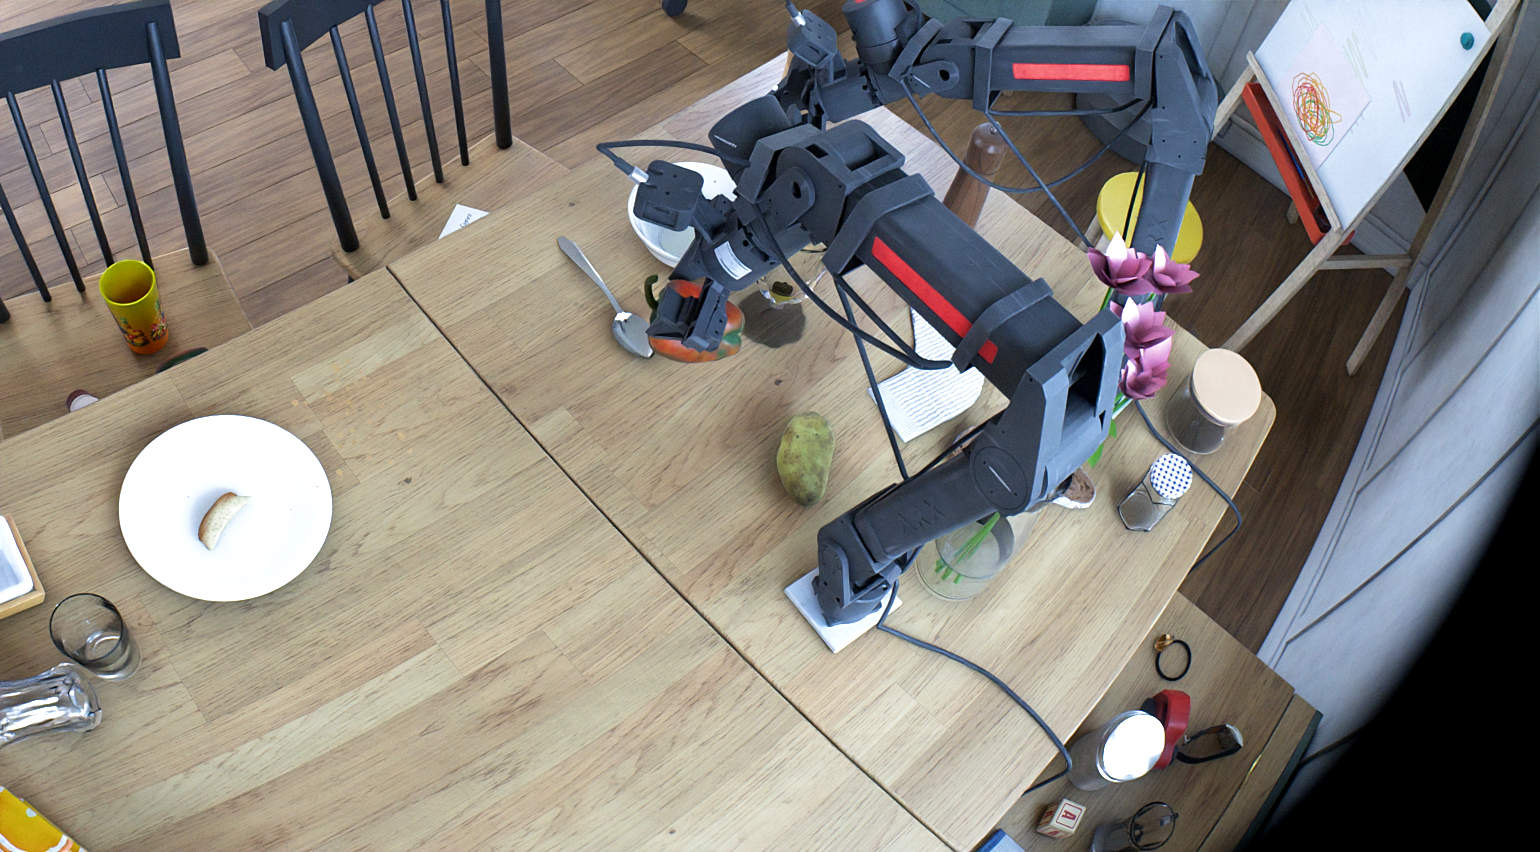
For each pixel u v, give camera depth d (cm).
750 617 79.0
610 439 96.1
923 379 99.2
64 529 84.5
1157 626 92.7
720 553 84.9
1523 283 100.1
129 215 217.8
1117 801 73.6
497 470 93.2
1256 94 184.1
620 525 88.0
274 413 98.0
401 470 93.1
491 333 107.1
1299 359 170.4
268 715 71.0
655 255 111.9
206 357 103.2
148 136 238.8
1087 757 76.1
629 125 244.4
